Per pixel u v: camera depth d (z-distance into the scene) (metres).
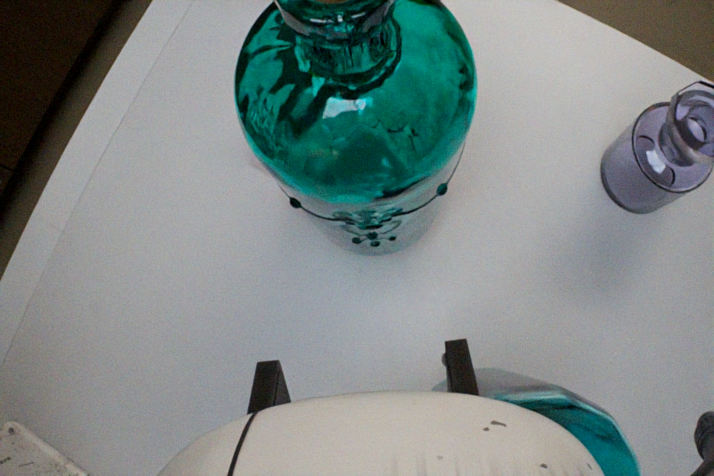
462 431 0.075
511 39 0.379
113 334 0.366
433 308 0.355
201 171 0.379
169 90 0.391
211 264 0.369
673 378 0.336
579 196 0.359
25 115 1.072
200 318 0.364
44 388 0.364
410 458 0.070
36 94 1.075
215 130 0.383
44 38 1.021
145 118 0.389
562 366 0.343
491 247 0.358
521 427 0.078
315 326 0.358
